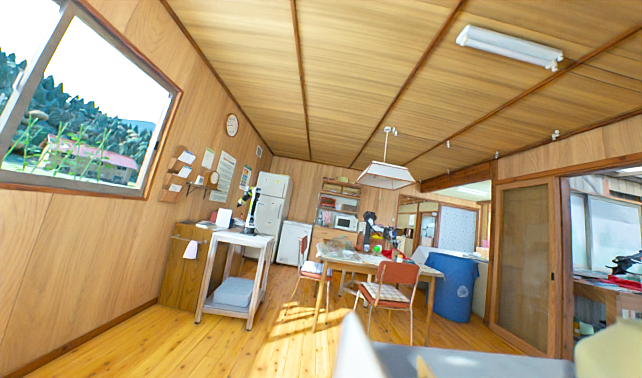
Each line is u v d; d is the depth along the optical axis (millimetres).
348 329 192
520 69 1028
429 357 312
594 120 1269
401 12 875
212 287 1556
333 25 1009
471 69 1108
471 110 1480
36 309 685
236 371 927
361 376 131
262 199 3112
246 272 2415
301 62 1329
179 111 1286
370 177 2195
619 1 645
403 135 2153
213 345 1071
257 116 2315
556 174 1496
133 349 911
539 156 1714
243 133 2387
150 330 1068
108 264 959
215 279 1592
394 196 3913
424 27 924
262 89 1734
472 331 1748
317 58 1269
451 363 302
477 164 2457
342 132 2384
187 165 1420
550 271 1421
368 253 1907
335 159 3564
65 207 741
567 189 1492
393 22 932
